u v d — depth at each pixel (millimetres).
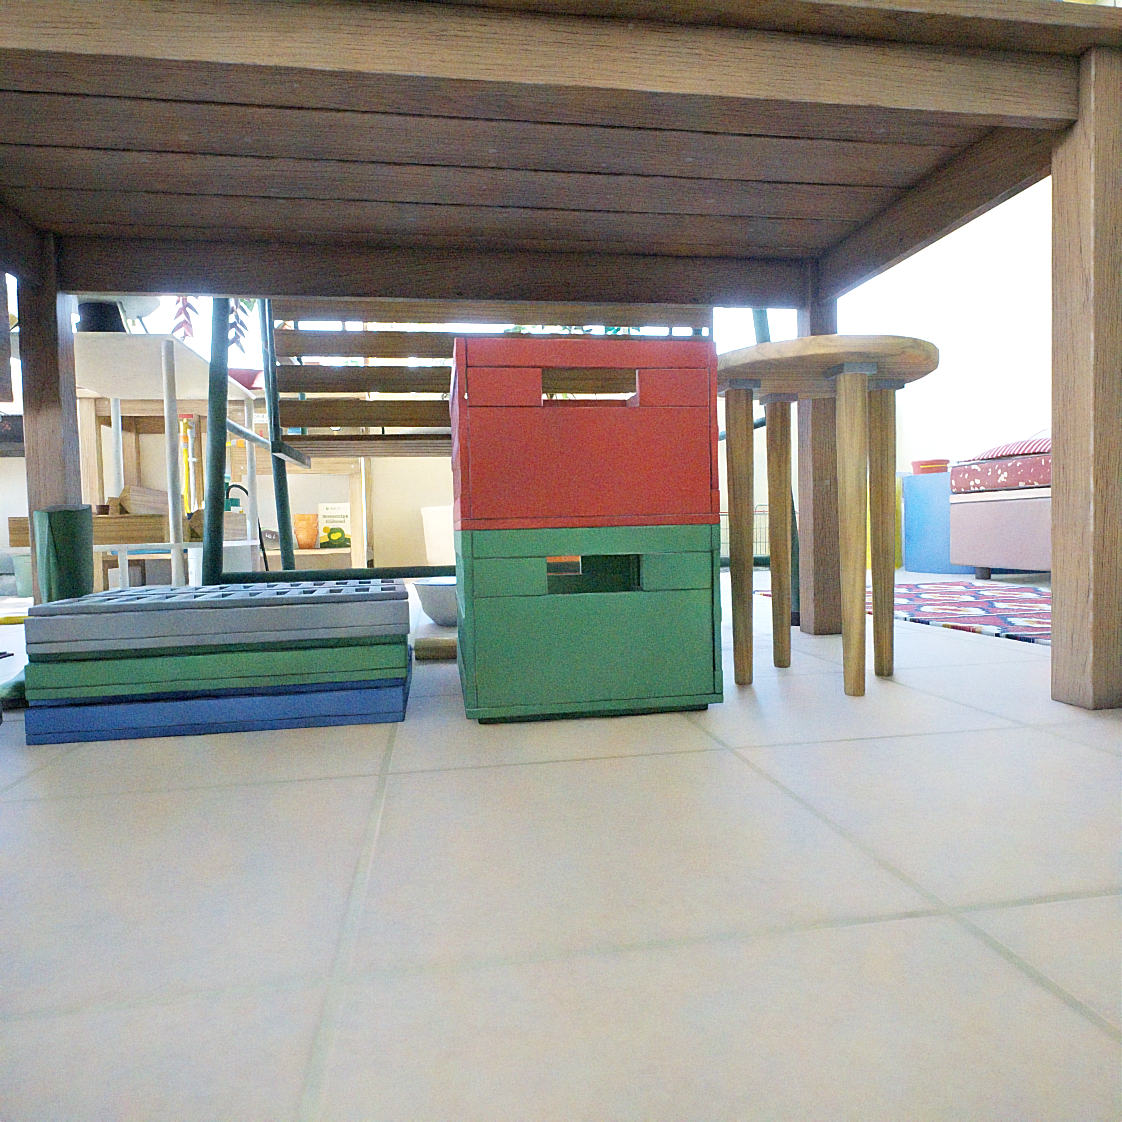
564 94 783
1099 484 859
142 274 1309
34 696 829
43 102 896
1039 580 2698
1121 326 856
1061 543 902
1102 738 761
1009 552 2576
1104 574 864
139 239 1306
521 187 1150
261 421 3338
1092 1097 291
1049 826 547
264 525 3871
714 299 1471
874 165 1108
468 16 749
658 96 791
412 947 409
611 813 594
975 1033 329
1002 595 2148
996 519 2631
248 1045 333
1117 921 417
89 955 409
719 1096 296
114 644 839
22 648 1617
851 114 835
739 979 372
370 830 572
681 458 890
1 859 537
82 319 1523
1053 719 837
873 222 1293
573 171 1109
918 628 1572
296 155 1036
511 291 1409
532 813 598
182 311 3547
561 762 728
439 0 742
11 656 1506
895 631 1538
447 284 1390
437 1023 345
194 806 633
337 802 634
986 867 485
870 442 1086
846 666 977
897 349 920
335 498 3921
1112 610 868
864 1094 296
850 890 460
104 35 699
